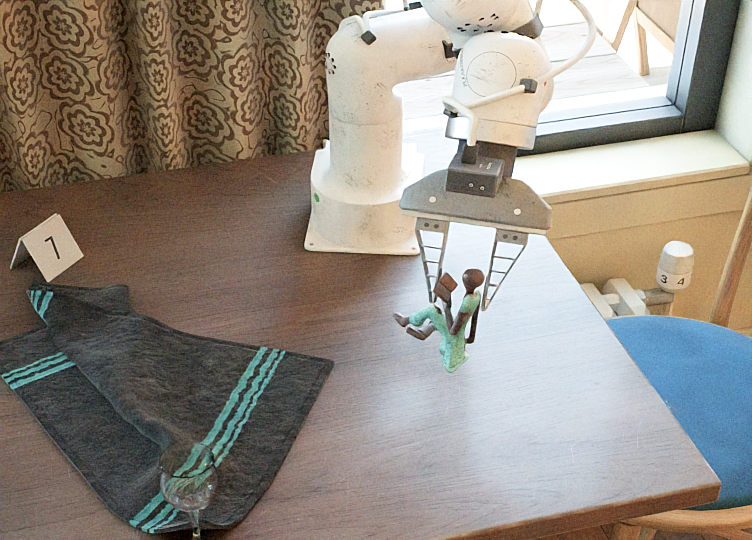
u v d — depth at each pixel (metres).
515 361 1.404
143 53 1.707
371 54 1.417
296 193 1.662
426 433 1.317
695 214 2.046
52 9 1.650
